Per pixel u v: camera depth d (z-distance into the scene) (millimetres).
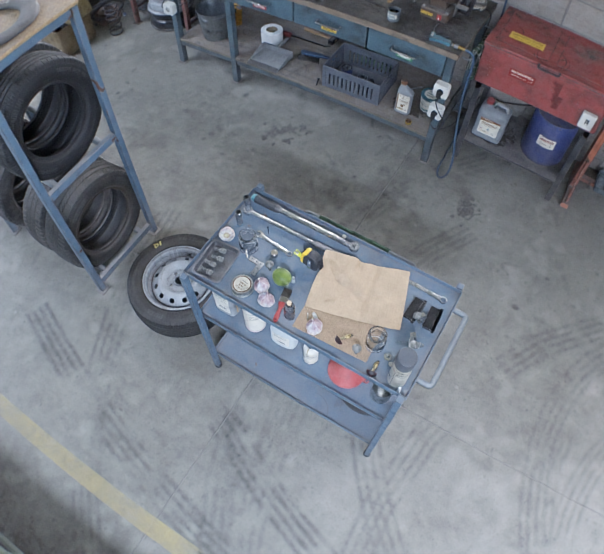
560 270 2934
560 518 2270
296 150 3331
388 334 1760
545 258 2972
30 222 2477
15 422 2440
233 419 2491
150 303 2595
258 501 2308
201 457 2398
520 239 3032
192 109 3512
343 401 2325
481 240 3021
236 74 3581
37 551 2146
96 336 2682
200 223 3040
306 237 1920
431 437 2464
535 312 2798
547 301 2833
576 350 2691
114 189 2795
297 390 2434
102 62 3792
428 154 3233
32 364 2594
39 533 2188
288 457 2409
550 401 2553
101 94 2071
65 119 2185
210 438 2444
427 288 1848
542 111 2870
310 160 3290
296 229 1959
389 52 2743
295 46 3521
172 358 2634
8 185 2550
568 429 2481
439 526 2262
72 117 2250
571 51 2533
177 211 3081
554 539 2223
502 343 2706
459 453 2426
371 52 3250
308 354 1962
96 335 2685
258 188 2032
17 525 2197
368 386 2013
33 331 2686
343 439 2455
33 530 2192
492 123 3048
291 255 1896
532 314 2792
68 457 2370
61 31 3627
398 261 1895
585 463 2396
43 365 2594
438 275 2899
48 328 2697
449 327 2747
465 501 2317
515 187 3228
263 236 1935
